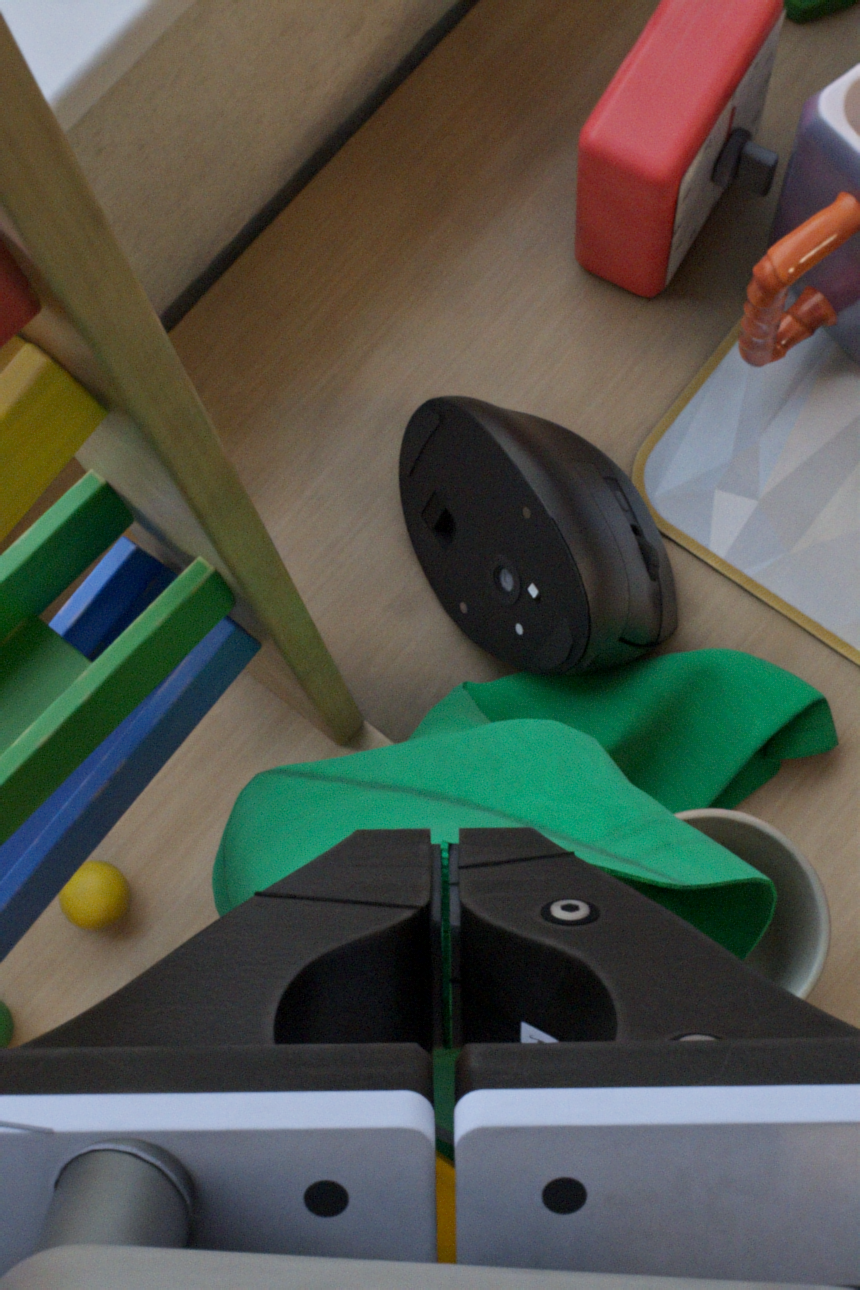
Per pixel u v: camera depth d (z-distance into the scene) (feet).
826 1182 0.346
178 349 2.125
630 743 1.873
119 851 1.920
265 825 0.922
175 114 1.897
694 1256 0.353
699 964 0.476
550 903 0.518
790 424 2.037
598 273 2.082
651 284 2.046
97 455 1.237
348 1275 0.298
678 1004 0.452
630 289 2.075
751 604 1.989
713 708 1.907
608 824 0.803
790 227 1.918
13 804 1.286
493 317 2.109
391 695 1.988
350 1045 0.372
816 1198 0.348
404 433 1.962
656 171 1.809
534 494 1.799
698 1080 0.357
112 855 1.919
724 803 1.923
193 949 0.492
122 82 1.775
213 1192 0.347
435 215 2.152
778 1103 0.348
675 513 2.016
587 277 2.115
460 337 2.104
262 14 1.907
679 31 1.844
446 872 0.573
